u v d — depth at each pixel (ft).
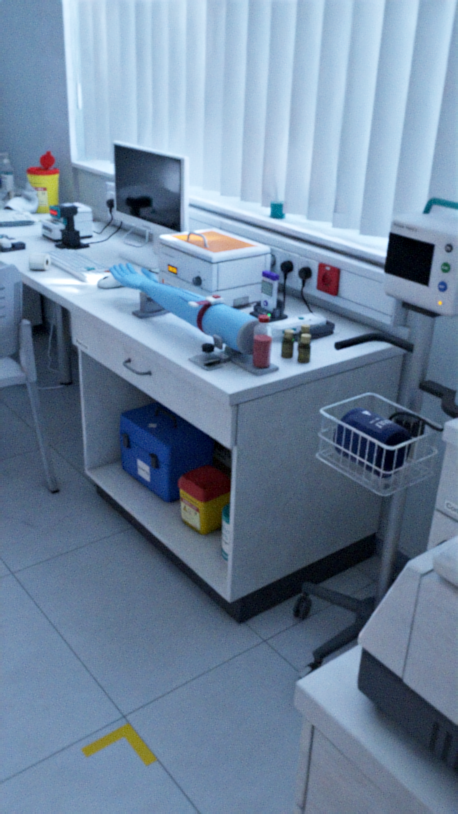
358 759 2.439
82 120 11.177
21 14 11.643
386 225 7.273
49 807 5.385
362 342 5.819
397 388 7.245
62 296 7.905
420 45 6.363
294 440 6.596
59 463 9.653
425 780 2.295
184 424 8.332
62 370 11.651
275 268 8.000
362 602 6.838
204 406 6.297
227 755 5.827
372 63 6.924
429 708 2.265
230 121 8.551
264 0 7.755
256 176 8.525
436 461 7.191
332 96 7.339
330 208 7.790
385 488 7.832
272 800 5.497
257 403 6.135
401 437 5.682
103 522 8.529
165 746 5.880
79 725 6.029
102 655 6.713
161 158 8.498
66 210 9.312
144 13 9.394
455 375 6.767
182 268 7.787
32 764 5.695
